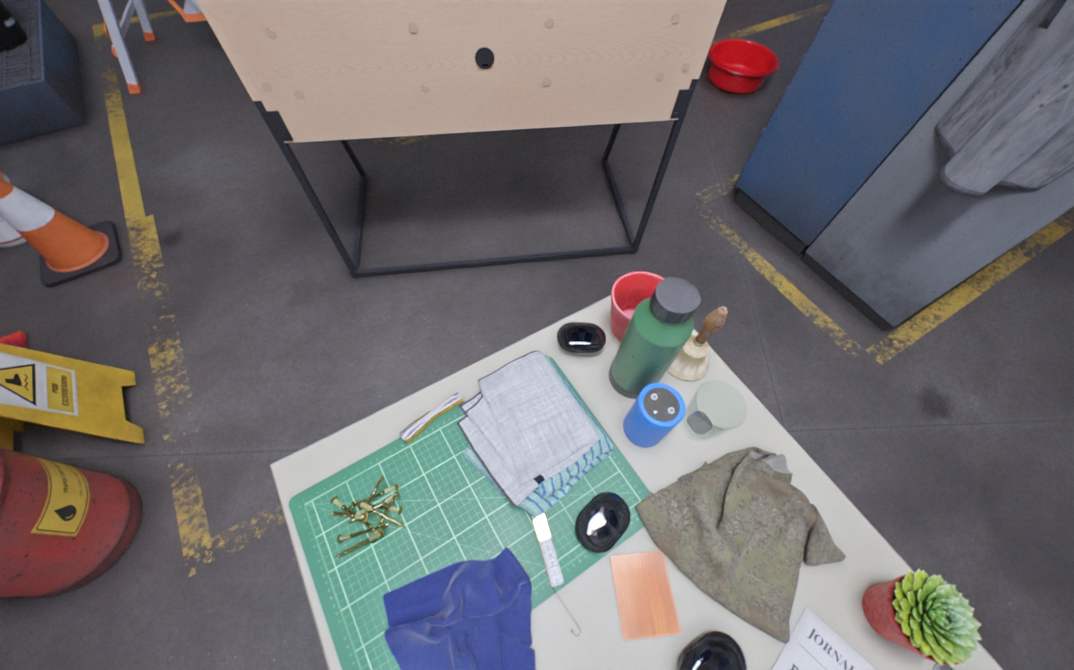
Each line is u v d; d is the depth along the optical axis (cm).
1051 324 169.5
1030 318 170.7
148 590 115.6
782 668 51.4
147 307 161.2
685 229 190.1
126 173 197.6
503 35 101.9
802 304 170.9
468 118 118.8
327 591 53.9
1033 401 152.2
